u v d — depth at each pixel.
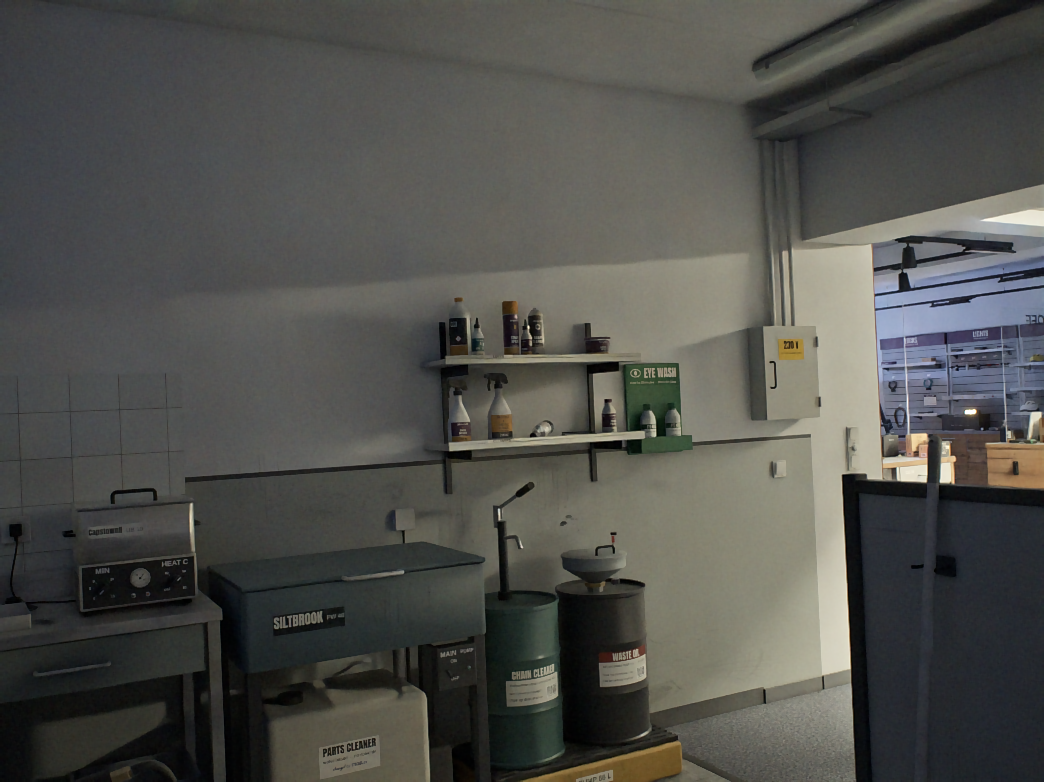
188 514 2.915
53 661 2.614
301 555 3.427
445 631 3.127
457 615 3.149
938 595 2.026
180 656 2.771
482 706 3.194
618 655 3.661
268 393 3.474
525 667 3.469
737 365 4.534
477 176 3.906
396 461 3.701
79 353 3.179
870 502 2.177
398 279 3.728
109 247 3.233
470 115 3.899
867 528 2.187
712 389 4.458
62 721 3.122
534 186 4.033
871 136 4.359
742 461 4.531
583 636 3.676
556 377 4.056
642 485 4.251
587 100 4.174
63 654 2.627
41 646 2.602
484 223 3.915
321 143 3.597
